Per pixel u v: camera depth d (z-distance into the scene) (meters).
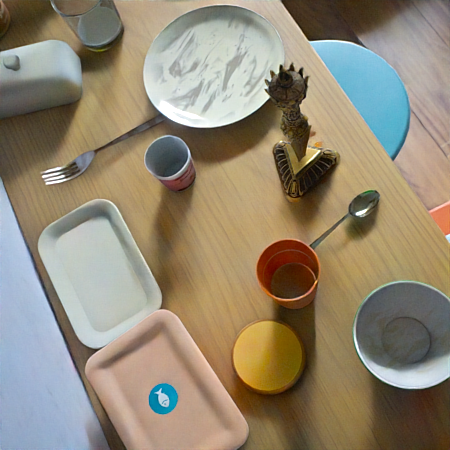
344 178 0.813
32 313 0.758
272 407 0.737
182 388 0.701
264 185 0.829
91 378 0.719
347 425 0.716
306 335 0.756
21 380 0.635
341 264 0.777
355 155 0.820
